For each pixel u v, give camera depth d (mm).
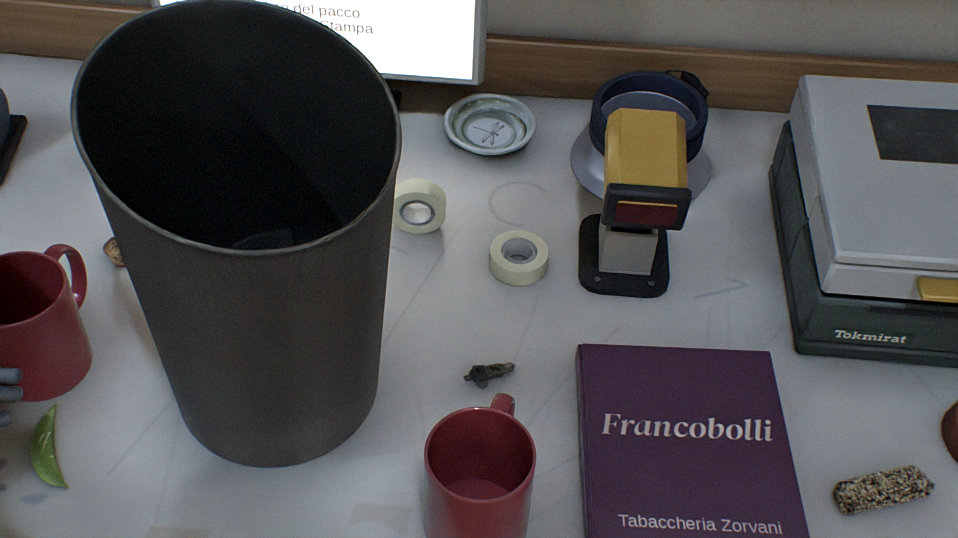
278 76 854
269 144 897
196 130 877
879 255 900
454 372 969
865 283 922
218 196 918
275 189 925
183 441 913
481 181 1137
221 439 871
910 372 985
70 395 942
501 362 978
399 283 1038
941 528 881
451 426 829
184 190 895
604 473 876
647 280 1039
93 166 697
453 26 1066
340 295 725
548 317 1015
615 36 1189
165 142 862
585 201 1121
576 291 1038
